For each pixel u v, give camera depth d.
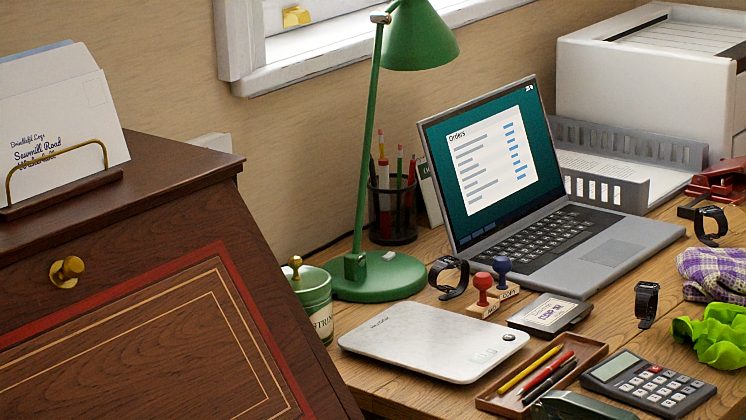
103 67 1.852
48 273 1.444
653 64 2.505
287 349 1.606
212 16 1.992
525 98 2.295
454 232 2.123
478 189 2.178
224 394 1.522
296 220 2.230
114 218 1.512
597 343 1.857
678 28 2.779
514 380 1.766
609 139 2.590
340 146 2.282
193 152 1.678
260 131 2.121
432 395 1.757
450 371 1.778
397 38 2.027
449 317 1.931
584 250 2.147
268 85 2.070
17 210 1.479
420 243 2.240
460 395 1.754
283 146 2.170
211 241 1.597
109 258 1.499
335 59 2.181
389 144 2.386
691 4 2.896
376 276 2.060
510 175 2.243
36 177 1.516
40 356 1.398
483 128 2.204
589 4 2.827
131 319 1.483
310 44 2.210
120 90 1.883
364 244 2.244
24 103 1.514
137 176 1.601
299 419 1.577
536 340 1.894
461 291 2.046
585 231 2.217
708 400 1.721
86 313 1.454
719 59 2.428
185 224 1.582
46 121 1.533
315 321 1.869
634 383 1.739
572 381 1.780
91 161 1.575
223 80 2.021
